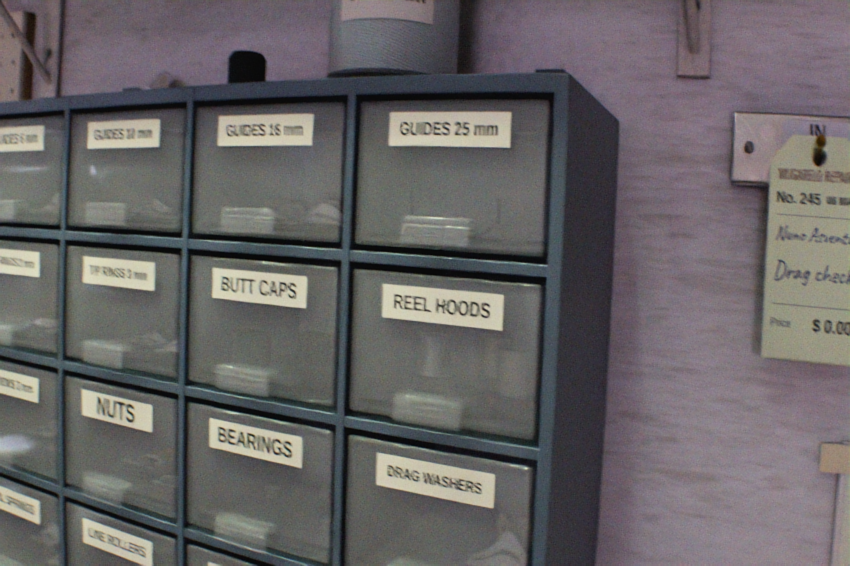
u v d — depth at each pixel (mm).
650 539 580
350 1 523
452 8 540
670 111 567
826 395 526
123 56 784
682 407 569
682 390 568
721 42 550
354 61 523
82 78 810
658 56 569
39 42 840
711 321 559
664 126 569
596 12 587
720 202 554
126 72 782
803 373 533
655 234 574
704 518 563
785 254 499
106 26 794
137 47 775
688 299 565
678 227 567
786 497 539
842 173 482
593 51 589
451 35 541
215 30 733
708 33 545
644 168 576
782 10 531
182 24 750
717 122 553
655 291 575
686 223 564
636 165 578
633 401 583
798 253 496
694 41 541
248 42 717
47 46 821
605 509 594
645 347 579
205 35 738
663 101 569
